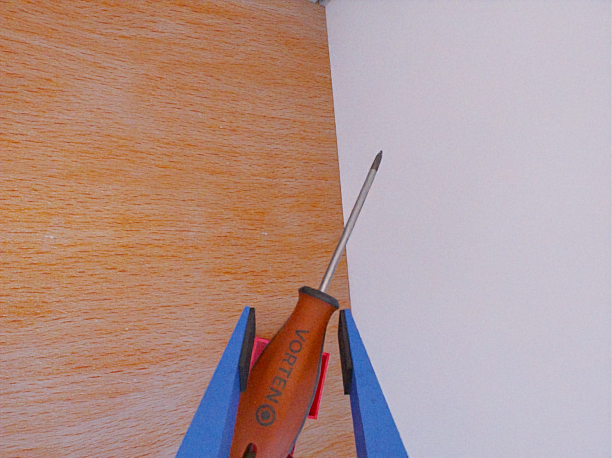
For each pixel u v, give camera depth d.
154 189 0.428
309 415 0.450
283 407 0.135
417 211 0.434
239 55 0.501
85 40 0.409
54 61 0.392
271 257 0.491
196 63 0.470
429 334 0.422
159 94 0.443
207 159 0.463
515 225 0.336
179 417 0.414
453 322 0.394
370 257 0.505
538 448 0.321
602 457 0.280
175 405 0.413
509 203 0.341
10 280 0.354
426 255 0.424
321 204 0.539
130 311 0.402
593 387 0.285
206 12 0.484
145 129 0.431
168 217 0.432
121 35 0.429
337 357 0.523
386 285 0.480
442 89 0.400
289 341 0.144
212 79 0.478
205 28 0.481
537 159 0.319
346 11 0.538
